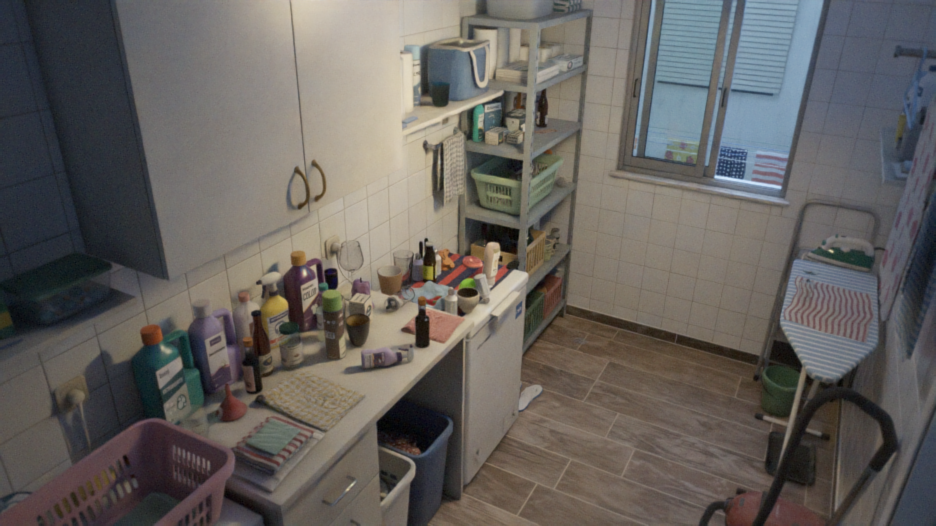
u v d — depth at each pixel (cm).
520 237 340.0
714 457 318.2
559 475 305.6
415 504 266.4
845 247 313.7
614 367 383.1
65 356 173.7
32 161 155.6
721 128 355.0
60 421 176.6
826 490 300.3
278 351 231.4
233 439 191.1
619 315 418.5
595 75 369.5
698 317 394.0
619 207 391.7
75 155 158.3
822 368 235.9
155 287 194.1
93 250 170.1
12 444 166.2
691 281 387.7
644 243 392.7
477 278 270.8
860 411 284.3
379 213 288.5
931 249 183.3
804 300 280.1
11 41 146.0
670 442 327.1
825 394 200.7
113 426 191.7
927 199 162.3
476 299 264.2
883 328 278.4
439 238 341.9
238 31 161.2
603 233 402.9
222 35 157.4
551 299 410.2
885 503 195.8
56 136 159.2
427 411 276.0
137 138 145.2
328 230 259.8
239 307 215.4
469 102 286.0
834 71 315.0
